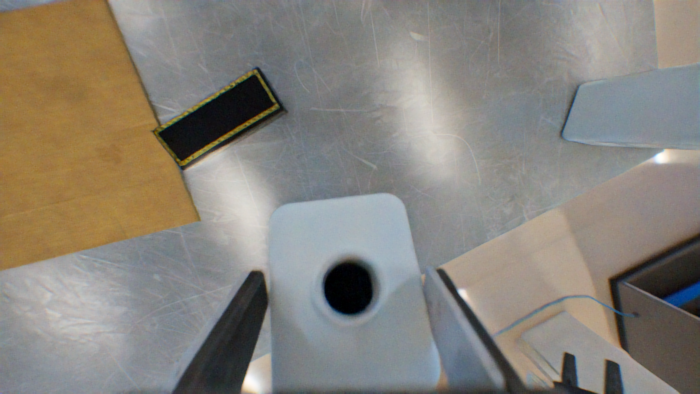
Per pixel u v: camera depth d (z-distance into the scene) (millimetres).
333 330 99
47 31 297
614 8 380
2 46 296
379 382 100
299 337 100
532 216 460
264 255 412
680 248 1643
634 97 330
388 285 106
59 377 421
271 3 322
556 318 1675
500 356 69
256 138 363
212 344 74
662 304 1390
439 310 99
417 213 428
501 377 64
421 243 444
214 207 381
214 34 323
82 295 390
